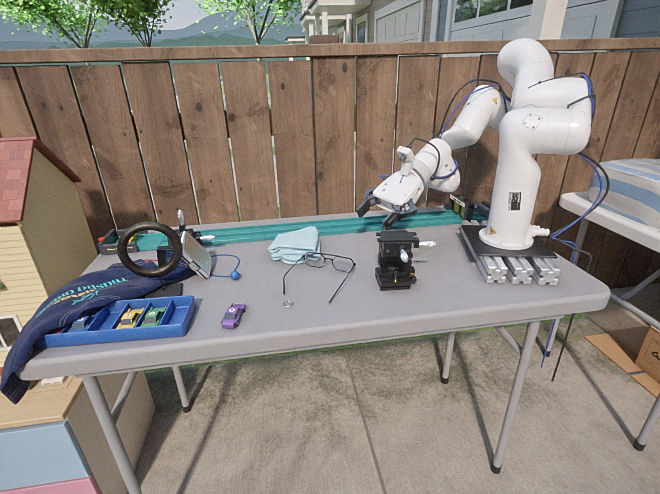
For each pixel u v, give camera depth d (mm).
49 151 927
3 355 942
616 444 1274
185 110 1218
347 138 1337
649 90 1437
